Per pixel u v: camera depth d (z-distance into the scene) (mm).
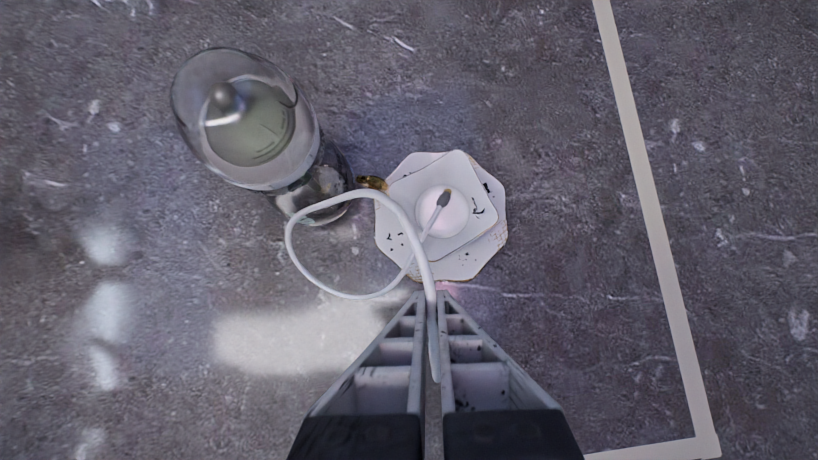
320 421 75
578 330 339
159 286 342
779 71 374
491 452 65
